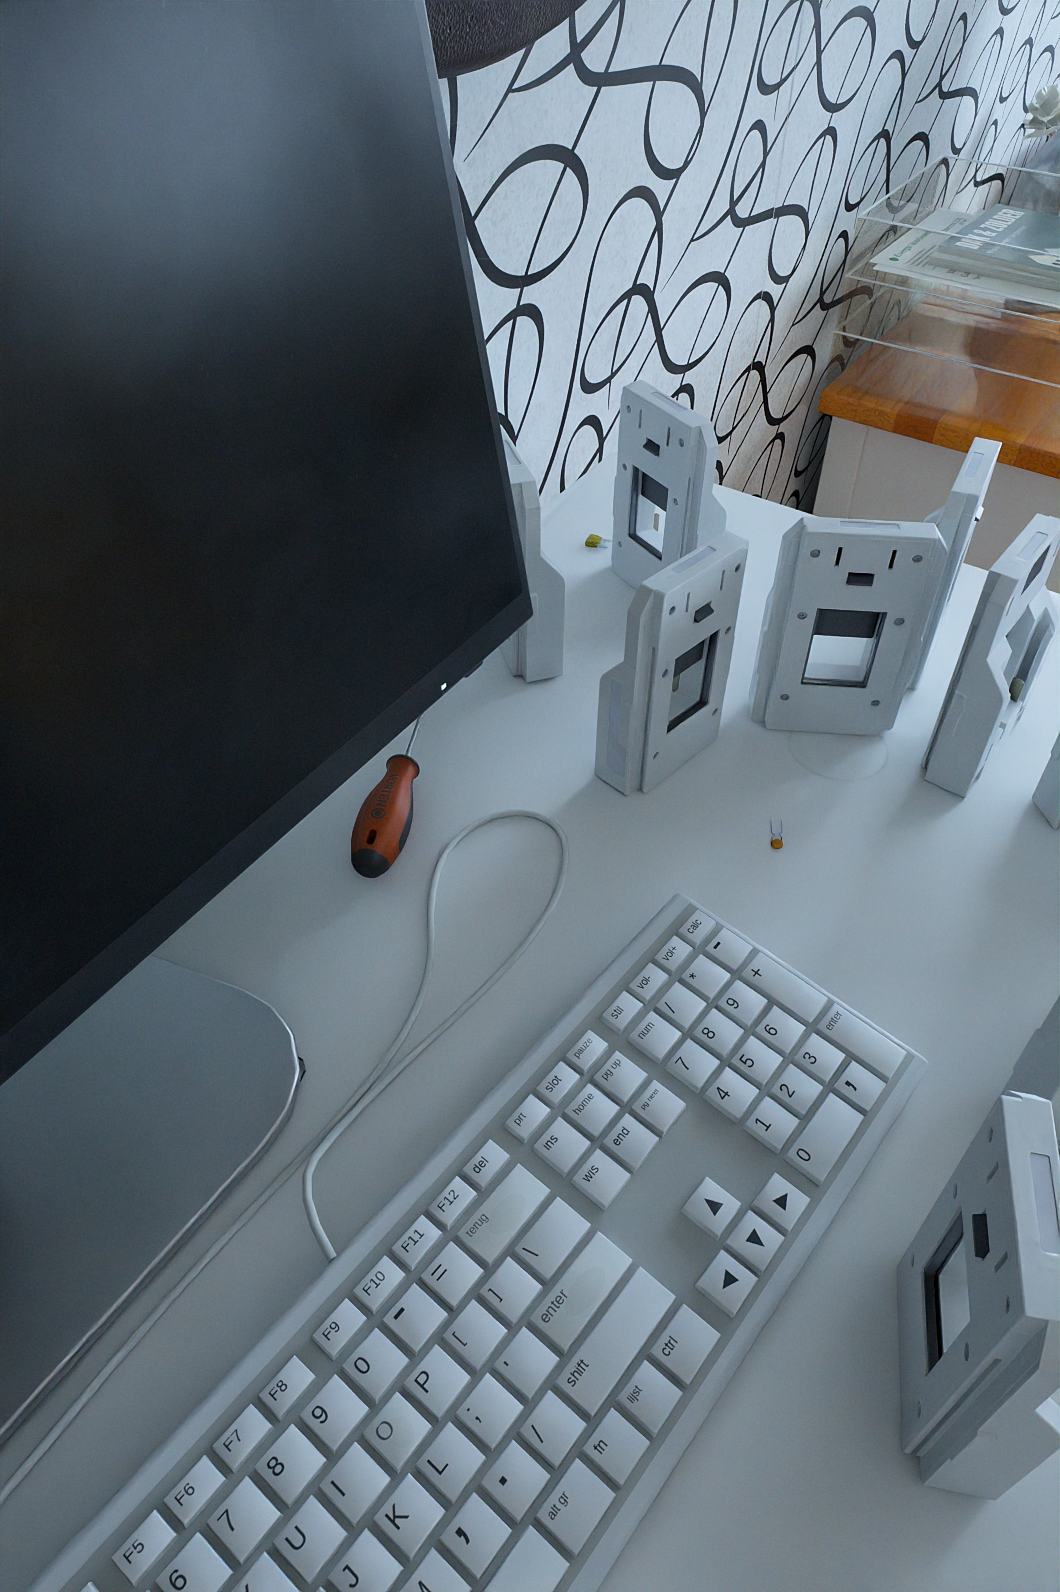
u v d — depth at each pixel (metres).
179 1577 0.324
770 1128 0.430
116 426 0.334
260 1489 0.343
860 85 1.090
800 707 0.610
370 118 0.382
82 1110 0.450
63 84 0.295
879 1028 0.469
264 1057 0.467
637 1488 0.352
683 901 0.504
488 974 0.507
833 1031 0.461
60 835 0.356
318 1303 0.380
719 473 1.196
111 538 0.343
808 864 0.553
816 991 0.473
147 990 0.491
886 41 1.100
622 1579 0.345
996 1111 0.321
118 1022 0.480
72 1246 0.411
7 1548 0.352
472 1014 0.492
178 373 0.347
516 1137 0.424
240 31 0.333
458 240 0.433
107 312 0.322
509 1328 0.379
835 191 1.147
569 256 0.788
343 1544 0.335
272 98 0.348
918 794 0.587
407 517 0.451
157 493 0.352
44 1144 0.440
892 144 1.228
